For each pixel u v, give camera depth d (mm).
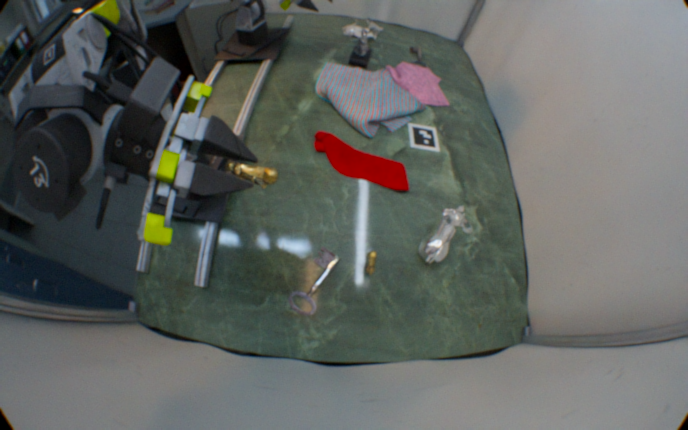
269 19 740
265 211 472
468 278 470
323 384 285
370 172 527
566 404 114
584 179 340
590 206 318
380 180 523
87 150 98
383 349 404
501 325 438
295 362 363
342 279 444
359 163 525
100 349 168
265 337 389
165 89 113
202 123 184
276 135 538
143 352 225
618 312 208
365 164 531
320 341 399
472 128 627
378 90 582
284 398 210
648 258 166
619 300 212
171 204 175
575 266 344
